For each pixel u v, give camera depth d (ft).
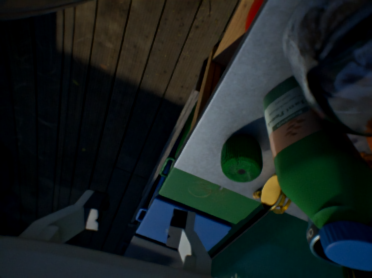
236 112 1.393
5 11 1.755
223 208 3.126
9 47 4.302
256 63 1.203
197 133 1.534
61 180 6.536
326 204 0.688
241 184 1.764
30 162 6.248
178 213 0.485
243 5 2.699
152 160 5.507
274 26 1.090
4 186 6.574
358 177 0.697
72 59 4.236
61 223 0.428
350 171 0.696
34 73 4.545
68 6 2.397
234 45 2.975
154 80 4.235
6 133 5.691
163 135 4.988
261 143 1.504
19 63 4.463
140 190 6.280
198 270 0.377
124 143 5.310
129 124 4.948
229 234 4.030
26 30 4.057
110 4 3.582
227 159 1.346
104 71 4.281
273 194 1.537
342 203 0.665
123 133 5.127
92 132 5.251
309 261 2.282
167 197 3.331
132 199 6.584
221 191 2.925
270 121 1.091
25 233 0.388
